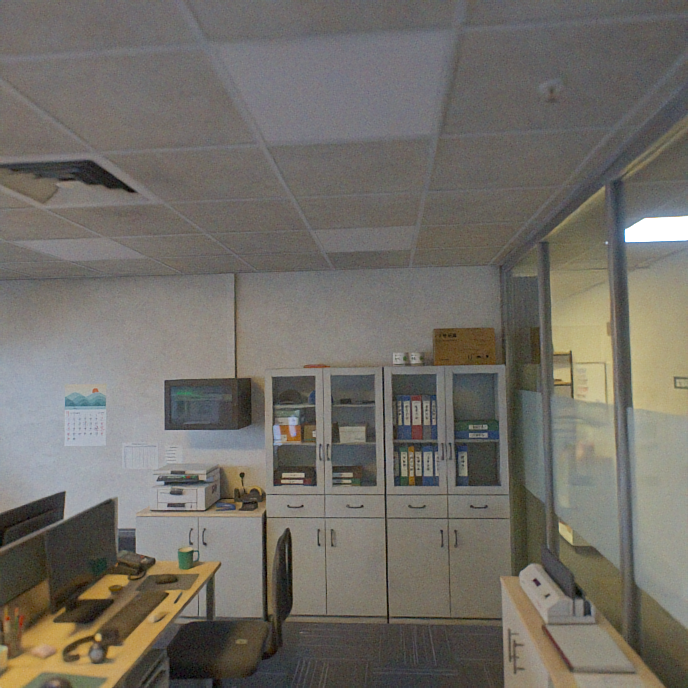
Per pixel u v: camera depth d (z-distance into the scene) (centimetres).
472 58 143.0
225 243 344.8
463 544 386.4
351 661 341.3
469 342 401.9
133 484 448.6
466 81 154.4
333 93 158.9
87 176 236.9
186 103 164.3
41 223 291.9
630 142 197.8
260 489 431.3
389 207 273.7
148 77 149.5
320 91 157.7
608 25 130.0
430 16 125.6
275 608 250.0
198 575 283.1
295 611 393.5
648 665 331.1
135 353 453.5
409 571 388.5
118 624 226.0
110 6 120.4
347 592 391.2
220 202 261.1
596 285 549.7
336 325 441.4
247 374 445.3
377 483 393.1
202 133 185.2
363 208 274.7
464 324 433.4
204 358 448.7
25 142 190.0
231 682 320.5
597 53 141.6
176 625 393.9
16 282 464.6
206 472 406.2
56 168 220.5
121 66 143.9
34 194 243.9
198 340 449.8
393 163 215.1
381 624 390.1
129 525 447.3
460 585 385.3
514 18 126.8
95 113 169.7
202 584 273.8
